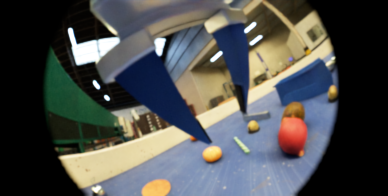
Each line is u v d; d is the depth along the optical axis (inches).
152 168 9.45
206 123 28.60
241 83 2.51
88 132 20.50
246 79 2.46
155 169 9.09
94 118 32.02
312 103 3.61
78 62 177.38
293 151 2.05
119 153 9.92
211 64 406.03
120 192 2.67
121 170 7.63
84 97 24.30
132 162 10.56
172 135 21.51
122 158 9.66
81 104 20.28
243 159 6.08
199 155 10.98
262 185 1.97
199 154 11.30
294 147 2.08
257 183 2.43
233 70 2.53
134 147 13.28
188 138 22.41
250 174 3.70
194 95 360.42
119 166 7.97
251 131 10.33
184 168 8.42
